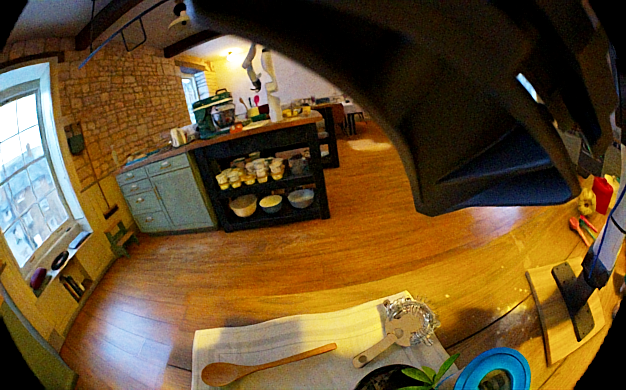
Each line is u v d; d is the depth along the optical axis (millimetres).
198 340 269
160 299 1211
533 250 261
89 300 1035
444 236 1396
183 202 1835
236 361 237
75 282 973
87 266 1206
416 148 57
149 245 1927
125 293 1224
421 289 309
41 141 862
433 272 334
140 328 923
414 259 1286
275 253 1629
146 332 904
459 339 197
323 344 258
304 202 1914
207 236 1983
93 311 931
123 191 1756
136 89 2380
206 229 2050
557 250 214
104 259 1494
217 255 1687
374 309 299
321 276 1337
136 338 833
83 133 1404
